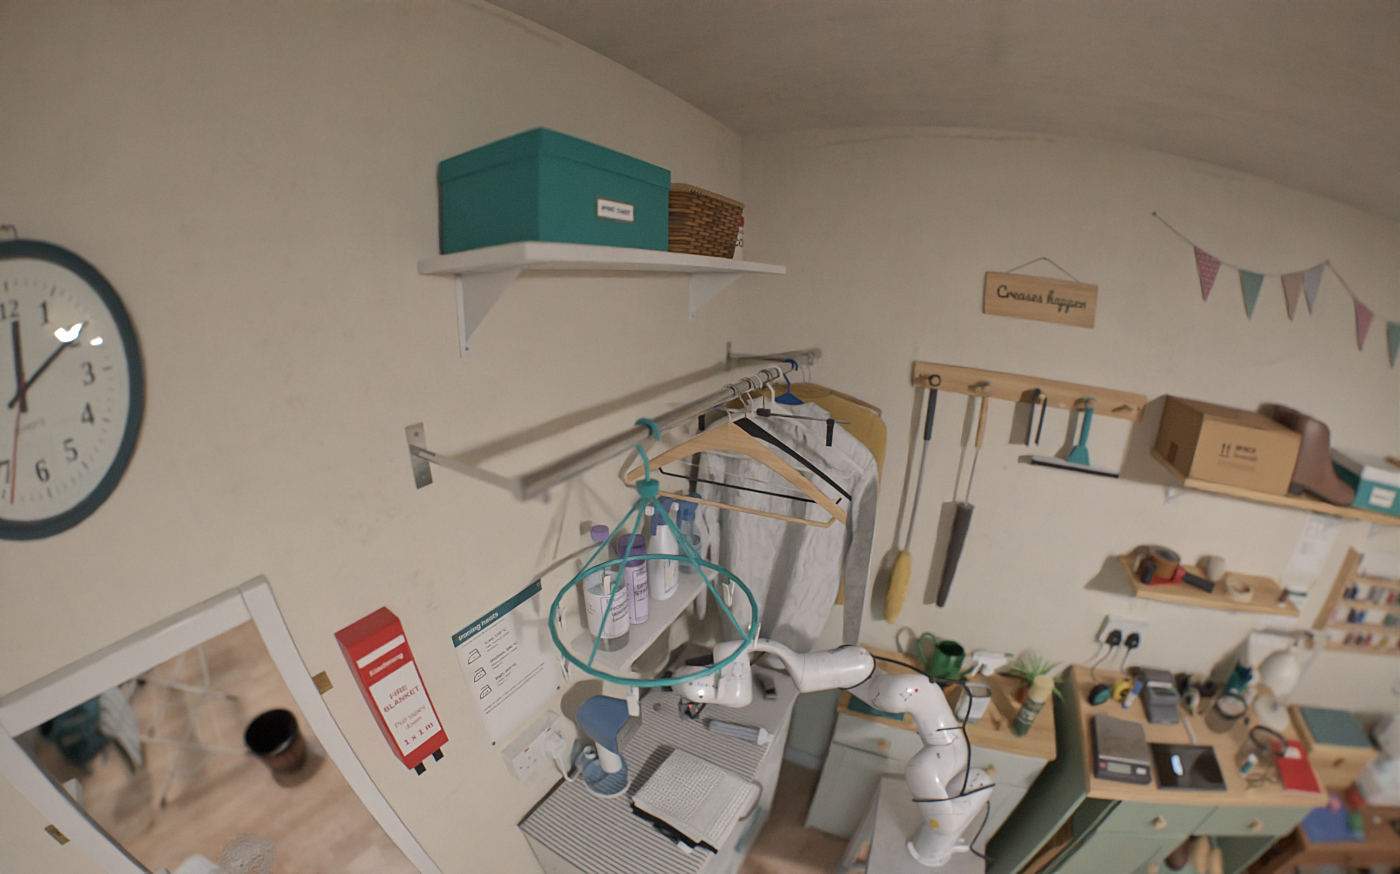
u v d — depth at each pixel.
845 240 1.226
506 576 0.771
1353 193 0.381
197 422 0.334
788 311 1.361
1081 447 0.997
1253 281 0.677
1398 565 0.446
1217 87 0.387
